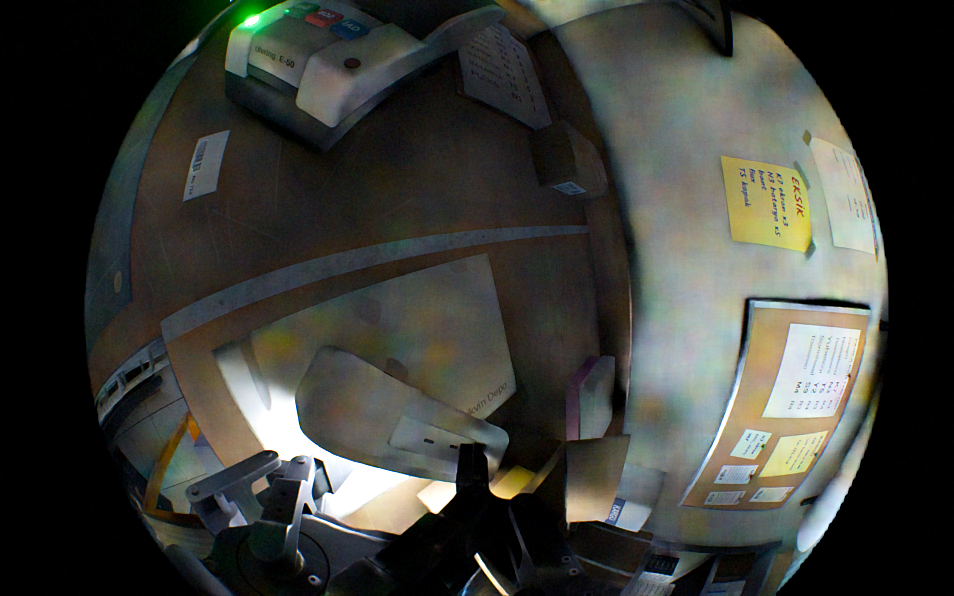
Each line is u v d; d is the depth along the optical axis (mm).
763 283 208
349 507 125
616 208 361
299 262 114
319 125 81
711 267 285
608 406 391
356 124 123
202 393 61
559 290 331
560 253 332
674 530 397
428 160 173
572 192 327
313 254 120
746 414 249
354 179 133
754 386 236
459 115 191
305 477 59
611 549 443
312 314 122
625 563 364
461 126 194
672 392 394
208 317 69
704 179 241
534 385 295
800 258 126
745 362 252
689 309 337
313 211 116
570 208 361
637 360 443
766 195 153
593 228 406
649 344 415
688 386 364
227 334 80
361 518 132
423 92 157
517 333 265
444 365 196
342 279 135
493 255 233
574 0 135
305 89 55
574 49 263
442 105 175
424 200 175
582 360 406
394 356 164
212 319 71
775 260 177
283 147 90
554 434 350
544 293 302
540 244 294
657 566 345
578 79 292
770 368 205
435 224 184
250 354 91
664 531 429
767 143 101
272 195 93
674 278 345
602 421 373
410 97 150
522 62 265
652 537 422
